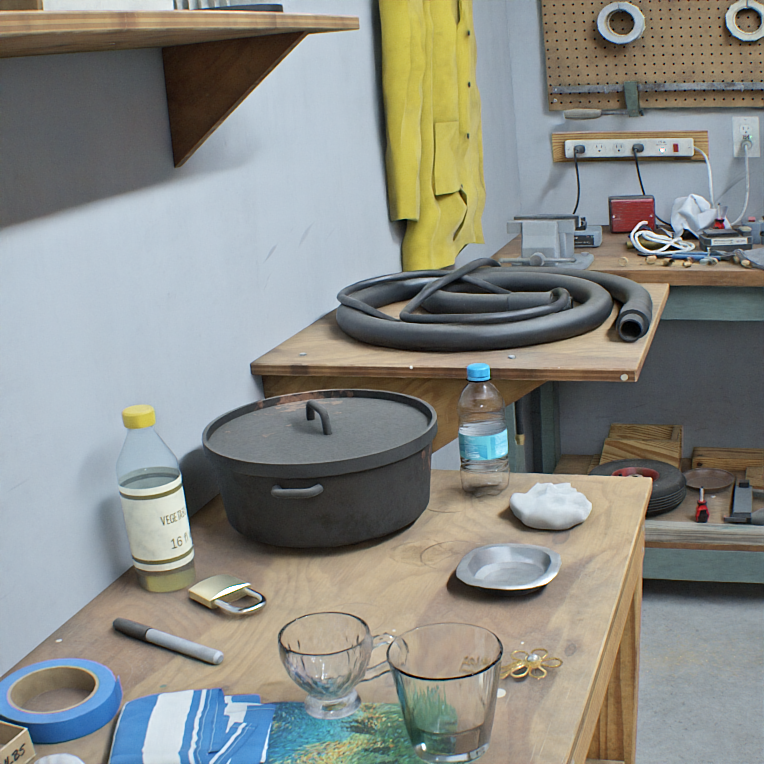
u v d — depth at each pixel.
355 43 1.809
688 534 2.555
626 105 2.833
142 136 1.196
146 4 0.879
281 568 1.167
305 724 0.873
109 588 1.144
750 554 2.520
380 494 1.169
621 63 2.799
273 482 1.150
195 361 1.331
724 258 2.384
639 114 2.854
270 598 1.101
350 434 1.222
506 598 1.063
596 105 2.858
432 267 2.047
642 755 2.075
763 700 2.206
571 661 0.938
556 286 1.684
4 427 0.985
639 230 2.798
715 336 2.985
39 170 1.021
